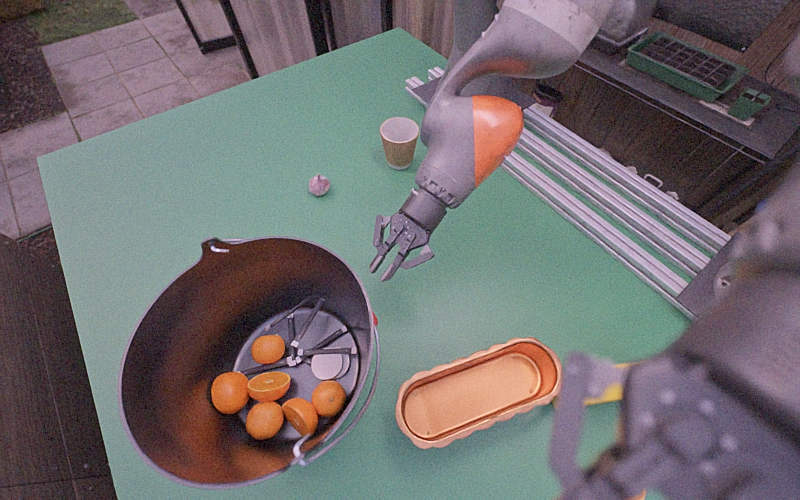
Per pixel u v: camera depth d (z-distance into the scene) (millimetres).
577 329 681
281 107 1055
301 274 598
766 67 1359
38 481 968
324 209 838
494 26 459
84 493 1071
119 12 3242
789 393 114
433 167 535
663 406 145
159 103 2488
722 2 1354
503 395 602
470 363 588
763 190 1525
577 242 796
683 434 134
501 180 901
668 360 149
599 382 162
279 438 565
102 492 1131
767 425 129
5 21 3114
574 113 2117
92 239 779
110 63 2773
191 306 521
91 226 799
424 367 636
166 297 481
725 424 135
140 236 786
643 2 1549
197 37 2728
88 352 641
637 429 146
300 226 809
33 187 2030
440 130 530
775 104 1274
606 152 2037
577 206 809
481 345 660
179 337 508
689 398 142
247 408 590
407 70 1179
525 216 836
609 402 608
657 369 150
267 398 551
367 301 466
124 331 664
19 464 950
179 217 818
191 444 433
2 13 3050
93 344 650
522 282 737
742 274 163
